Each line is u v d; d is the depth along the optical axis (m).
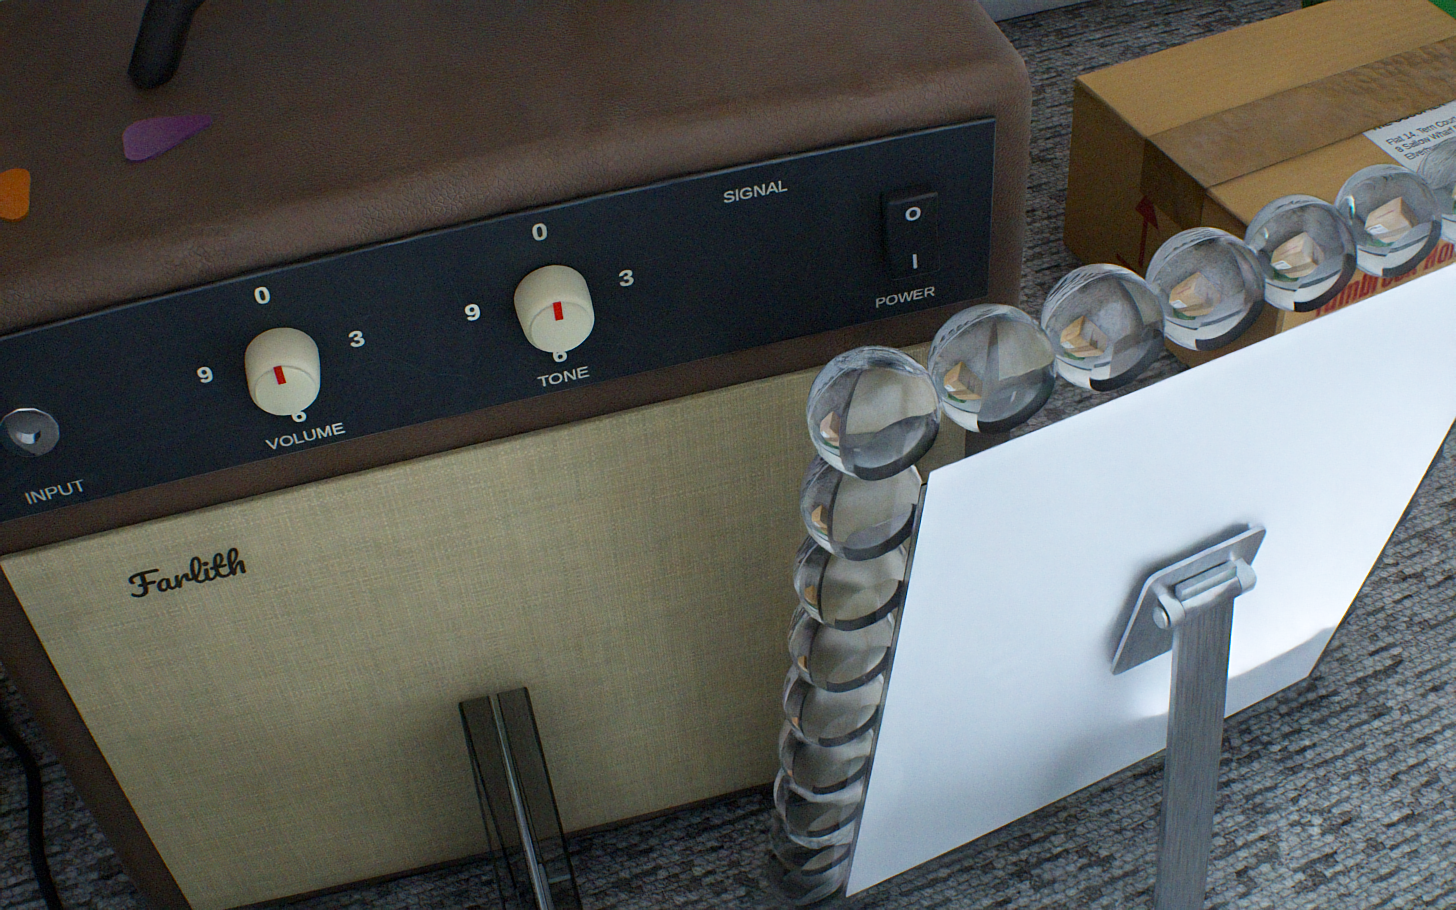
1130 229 0.783
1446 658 0.650
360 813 0.557
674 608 0.526
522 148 0.413
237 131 0.428
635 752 0.571
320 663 0.502
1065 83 0.954
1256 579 0.479
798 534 0.517
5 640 0.467
